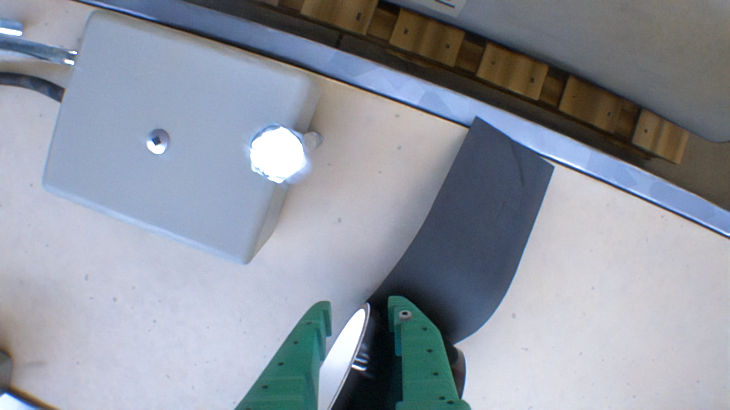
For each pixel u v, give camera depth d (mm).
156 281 231
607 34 630
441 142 225
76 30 215
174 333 235
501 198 213
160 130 172
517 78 897
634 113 1019
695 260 234
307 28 1007
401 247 231
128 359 237
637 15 600
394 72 221
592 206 229
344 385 174
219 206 177
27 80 206
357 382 175
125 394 239
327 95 221
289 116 173
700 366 242
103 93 171
